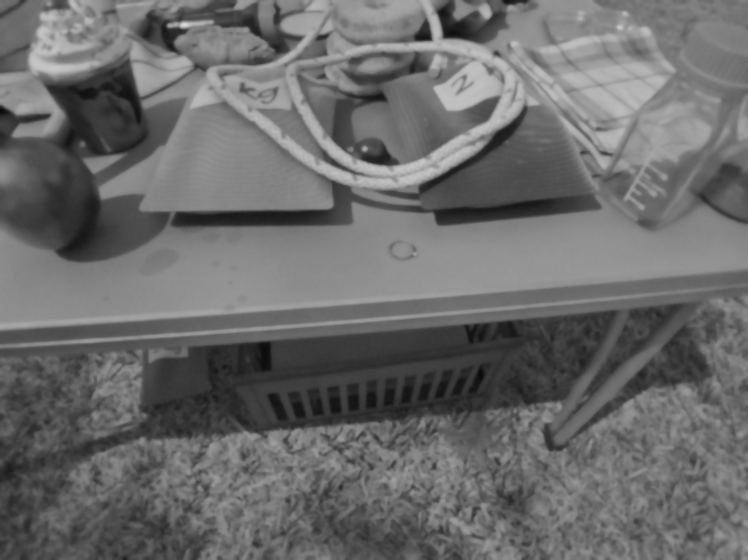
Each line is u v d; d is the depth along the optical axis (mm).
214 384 922
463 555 726
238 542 737
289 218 352
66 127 411
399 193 370
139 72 465
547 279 314
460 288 309
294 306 299
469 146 316
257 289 308
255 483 800
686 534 732
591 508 768
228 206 322
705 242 338
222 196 321
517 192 329
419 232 343
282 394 743
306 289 308
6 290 306
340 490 794
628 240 339
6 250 331
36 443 834
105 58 342
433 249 332
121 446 837
